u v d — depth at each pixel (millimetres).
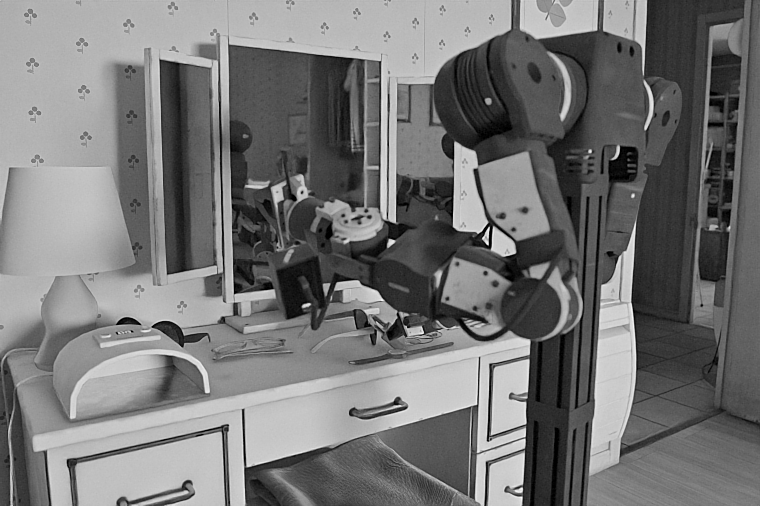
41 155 1177
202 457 967
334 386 1069
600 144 677
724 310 2824
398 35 1592
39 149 1173
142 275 1310
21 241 992
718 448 2474
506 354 1318
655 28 4493
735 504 2054
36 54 1150
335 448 1363
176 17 1284
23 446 1217
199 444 961
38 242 990
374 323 1194
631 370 2146
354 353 1195
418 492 1231
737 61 7700
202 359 1149
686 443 2524
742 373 2737
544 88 614
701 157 4295
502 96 589
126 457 900
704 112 4251
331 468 1309
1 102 1128
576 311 611
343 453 1353
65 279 1084
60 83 1179
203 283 1387
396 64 1599
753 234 2658
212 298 1402
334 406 1092
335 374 1075
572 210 730
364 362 1131
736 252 2772
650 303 4704
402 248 655
